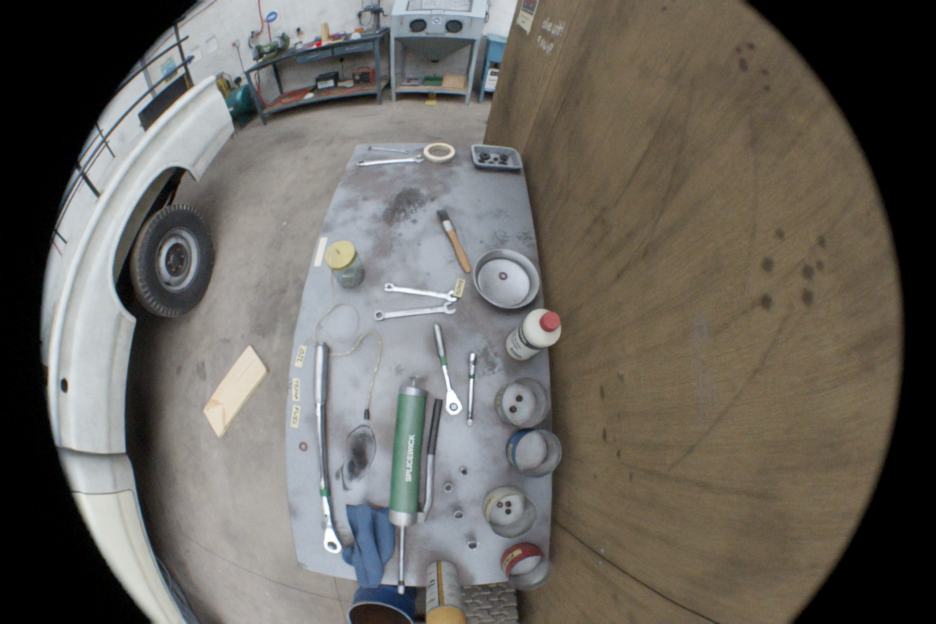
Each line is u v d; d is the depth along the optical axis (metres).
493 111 1.394
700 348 0.216
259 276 1.391
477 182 0.734
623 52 0.220
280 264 1.438
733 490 0.136
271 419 1.171
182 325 1.179
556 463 0.467
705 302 0.210
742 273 0.158
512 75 0.898
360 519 0.399
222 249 1.397
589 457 0.418
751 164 0.114
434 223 0.664
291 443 0.460
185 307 1.066
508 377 0.573
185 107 0.428
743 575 0.071
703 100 0.135
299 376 0.505
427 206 0.679
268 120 1.934
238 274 1.369
